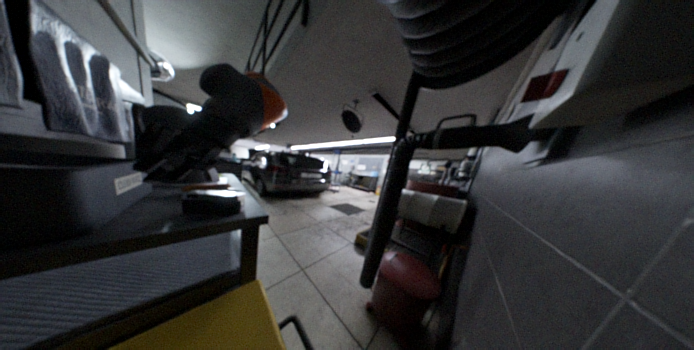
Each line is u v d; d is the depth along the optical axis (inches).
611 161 6.29
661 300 3.61
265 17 66.53
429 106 72.77
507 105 56.02
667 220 4.03
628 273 4.39
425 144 17.37
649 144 5.15
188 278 14.43
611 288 4.64
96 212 8.51
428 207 40.93
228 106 10.22
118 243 7.99
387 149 187.22
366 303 29.82
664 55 4.01
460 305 19.12
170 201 14.64
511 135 11.93
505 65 43.21
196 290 13.70
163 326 9.51
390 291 23.86
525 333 7.24
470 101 64.28
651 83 4.20
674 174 4.24
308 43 43.17
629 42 4.35
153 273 14.47
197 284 14.07
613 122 6.95
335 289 33.30
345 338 23.87
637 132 5.70
